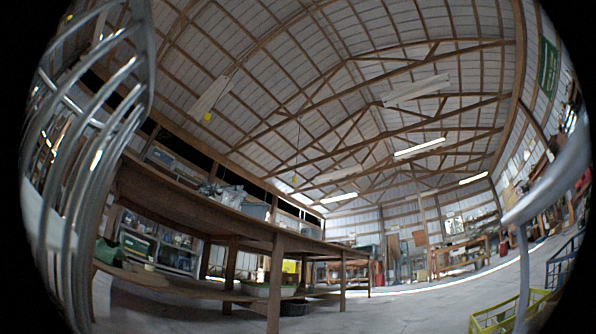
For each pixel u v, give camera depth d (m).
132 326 0.314
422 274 3.488
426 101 4.052
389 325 0.995
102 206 0.405
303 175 6.703
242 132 4.713
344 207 8.748
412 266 3.961
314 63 3.849
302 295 1.618
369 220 7.667
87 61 0.070
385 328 0.944
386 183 8.019
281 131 5.101
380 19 2.615
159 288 0.631
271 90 4.140
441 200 6.045
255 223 1.146
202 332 0.666
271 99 4.328
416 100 4.189
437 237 5.487
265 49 3.333
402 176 7.670
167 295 1.130
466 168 5.621
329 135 5.592
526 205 0.142
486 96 2.627
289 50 3.515
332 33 3.346
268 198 6.406
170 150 3.740
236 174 5.497
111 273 0.413
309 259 3.392
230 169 5.105
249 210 1.227
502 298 0.477
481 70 2.298
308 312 1.712
